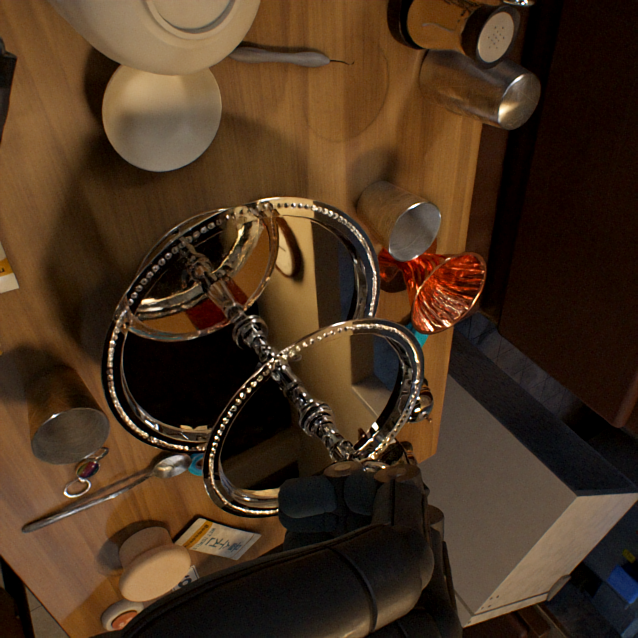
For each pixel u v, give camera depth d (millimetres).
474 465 1566
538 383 3027
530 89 577
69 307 580
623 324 1086
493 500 1514
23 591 883
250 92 550
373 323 470
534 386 3023
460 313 782
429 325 768
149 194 556
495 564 1483
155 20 340
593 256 1084
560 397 3283
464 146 735
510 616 1989
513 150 1202
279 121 583
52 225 525
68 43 452
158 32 348
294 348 438
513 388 1928
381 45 594
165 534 847
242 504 520
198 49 367
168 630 129
